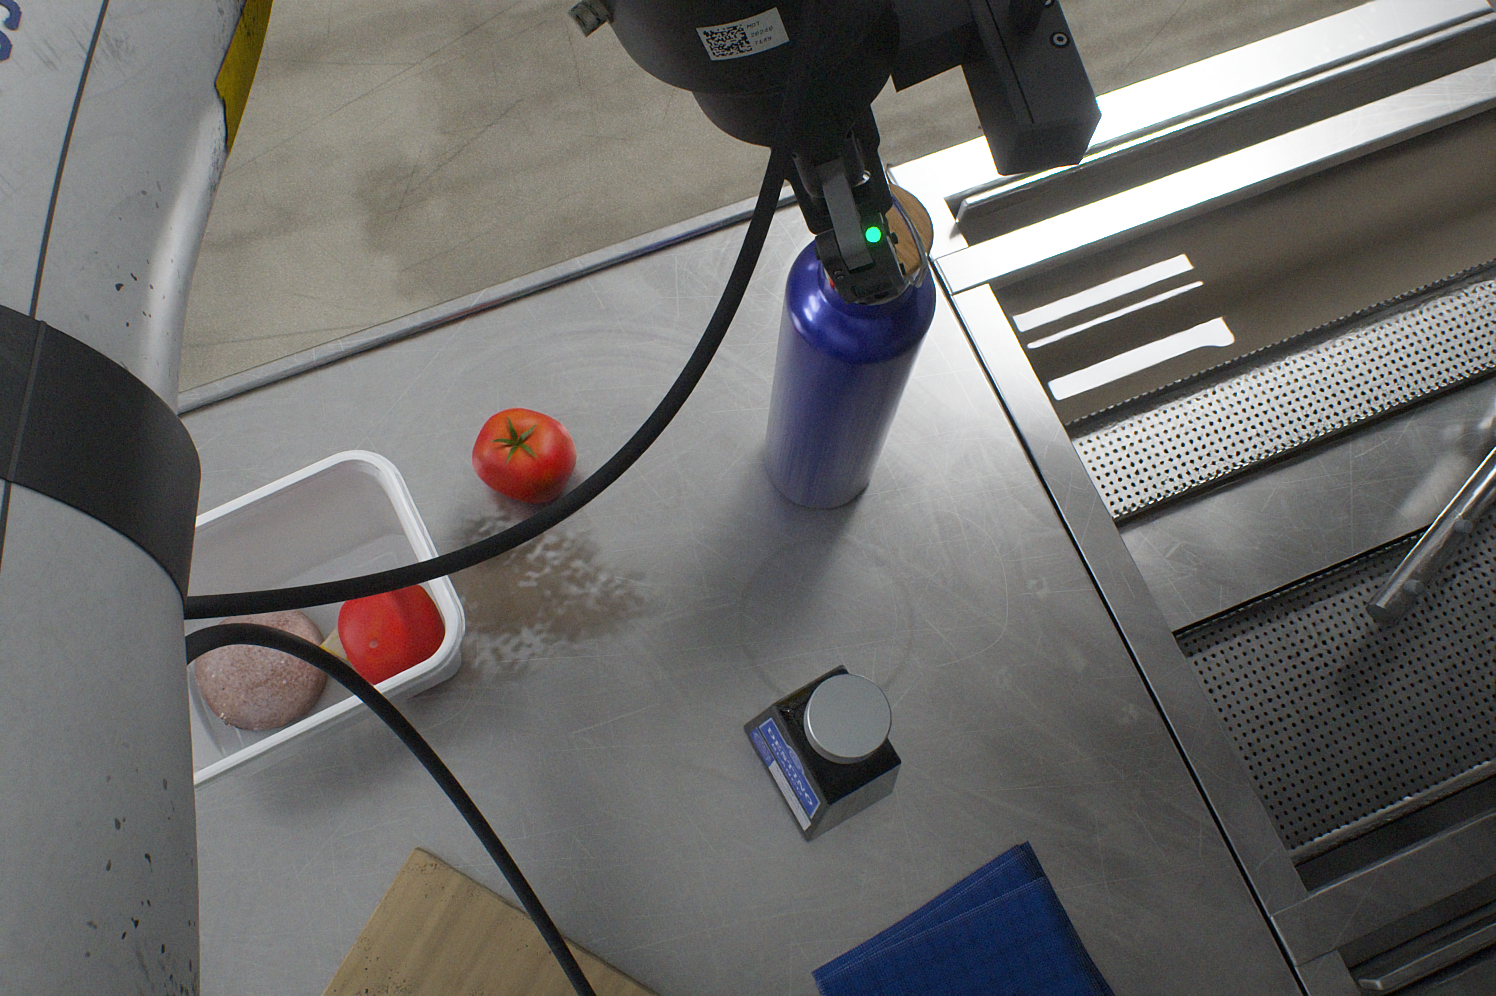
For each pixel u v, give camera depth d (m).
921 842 0.735
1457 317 0.965
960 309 0.851
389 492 0.699
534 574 0.783
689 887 0.725
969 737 0.756
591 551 0.789
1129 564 0.795
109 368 0.186
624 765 0.746
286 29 1.990
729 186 1.913
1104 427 0.929
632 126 1.945
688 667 0.766
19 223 0.186
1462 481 0.919
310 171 1.907
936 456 0.814
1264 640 0.879
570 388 0.824
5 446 0.166
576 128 1.941
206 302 1.832
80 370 0.181
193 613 0.274
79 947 0.147
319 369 0.825
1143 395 0.917
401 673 0.659
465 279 1.853
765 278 0.854
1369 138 0.900
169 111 0.222
